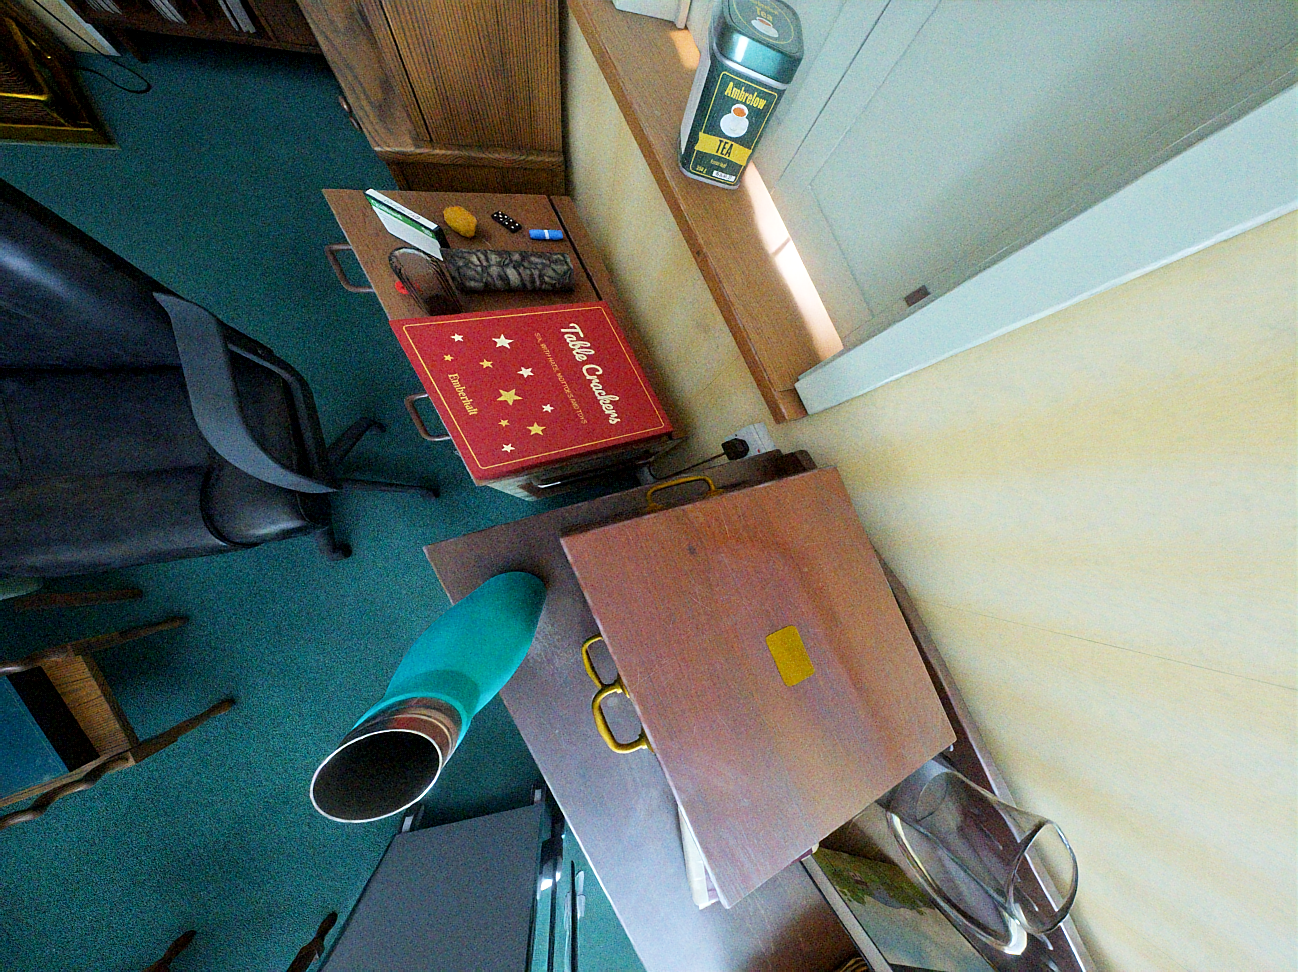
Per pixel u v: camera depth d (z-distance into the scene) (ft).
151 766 2.814
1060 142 0.760
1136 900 1.102
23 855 2.561
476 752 3.508
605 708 1.168
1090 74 0.693
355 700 3.267
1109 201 0.551
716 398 1.963
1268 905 0.814
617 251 2.211
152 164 3.321
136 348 1.584
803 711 0.835
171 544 1.770
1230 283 0.518
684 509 0.808
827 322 1.438
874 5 0.908
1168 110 0.642
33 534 1.603
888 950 1.006
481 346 1.576
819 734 0.840
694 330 1.845
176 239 3.303
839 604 0.909
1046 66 0.733
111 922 2.647
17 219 1.125
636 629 0.737
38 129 3.014
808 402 1.305
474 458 1.506
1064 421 0.745
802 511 0.911
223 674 3.014
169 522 1.749
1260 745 0.708
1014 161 0.827
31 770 2.108
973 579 1.093
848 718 0.871
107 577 2.876
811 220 1.311
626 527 0.759
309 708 3.159
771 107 1.097
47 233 1.185
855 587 0.932
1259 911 0.835
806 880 1.308
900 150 1.000
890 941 1.041
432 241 1.618
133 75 3.366
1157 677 0.803
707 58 1.023
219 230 3.415
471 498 3.797
